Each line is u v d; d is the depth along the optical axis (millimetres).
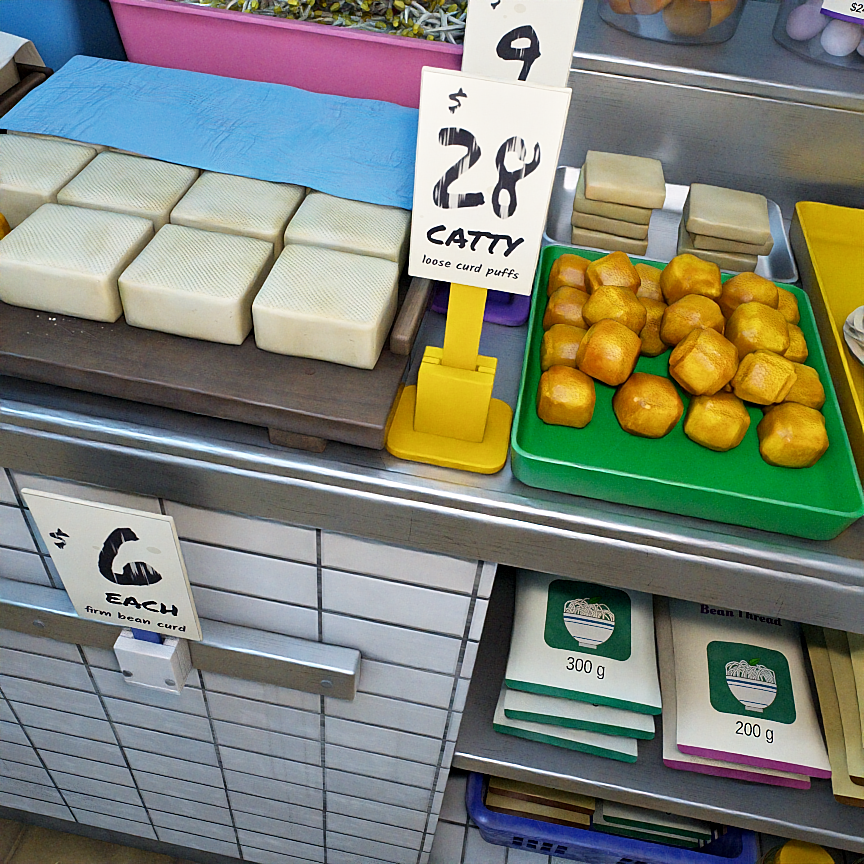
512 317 548
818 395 478
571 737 686
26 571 586
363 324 429
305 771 740
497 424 471
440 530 441
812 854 877
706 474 459
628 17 696
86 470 460
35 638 655
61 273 441
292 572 528
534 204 356
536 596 684
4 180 499
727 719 662
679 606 742
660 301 527
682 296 511
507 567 834
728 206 599
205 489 453
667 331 491
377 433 424
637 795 681
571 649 651
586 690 638
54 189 501
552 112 325
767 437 459
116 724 743
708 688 677
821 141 643
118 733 756
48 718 760
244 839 894
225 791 808
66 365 435
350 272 460
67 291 449
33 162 517
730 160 666
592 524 418
